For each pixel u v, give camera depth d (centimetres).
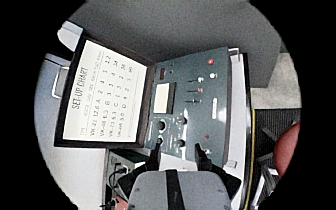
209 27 50.6
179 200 9.2
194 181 11.7
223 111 36.0
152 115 52.8
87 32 38.2
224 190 10.5
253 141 99.9
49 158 47.9
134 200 9.9
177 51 75.3
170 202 9.1
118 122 48.6
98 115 43.3
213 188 10.8
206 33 54.8
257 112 102.4
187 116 42.7
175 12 45.9
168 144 45.2
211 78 40.1
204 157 17.5
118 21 55.4
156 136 49.3
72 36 57.5
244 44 55.6
